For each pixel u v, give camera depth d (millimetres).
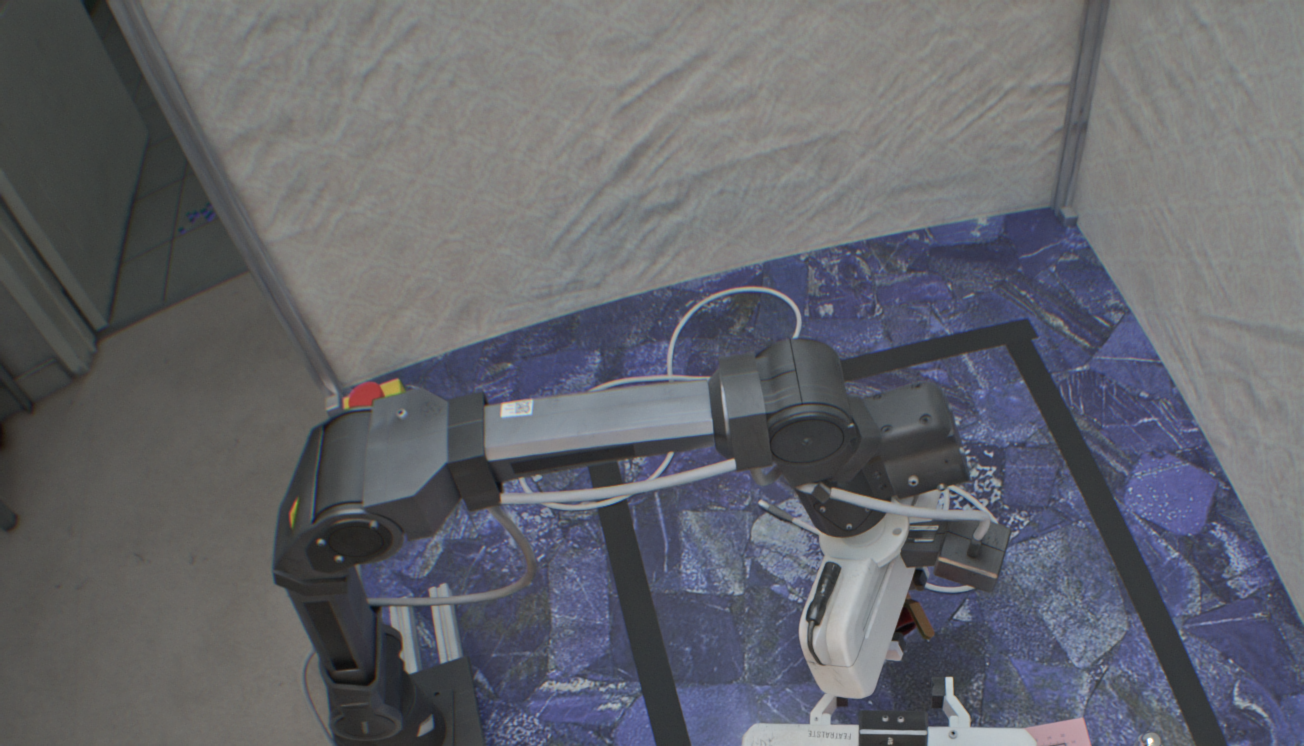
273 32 716
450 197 981
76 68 2023
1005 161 1165
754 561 1082
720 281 1214
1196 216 974
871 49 965
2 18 1574
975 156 1147
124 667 1925
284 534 642
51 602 1987
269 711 1886
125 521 2050
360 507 601
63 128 1977
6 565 2028
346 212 945
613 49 880
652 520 1100
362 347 1127
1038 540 1087
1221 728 1017
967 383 1156
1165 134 961
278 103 789
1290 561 1041
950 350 1172
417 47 798
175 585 1987
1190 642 1048
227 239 2353
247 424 2123
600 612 1065
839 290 1205
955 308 1194
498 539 1097
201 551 2013
